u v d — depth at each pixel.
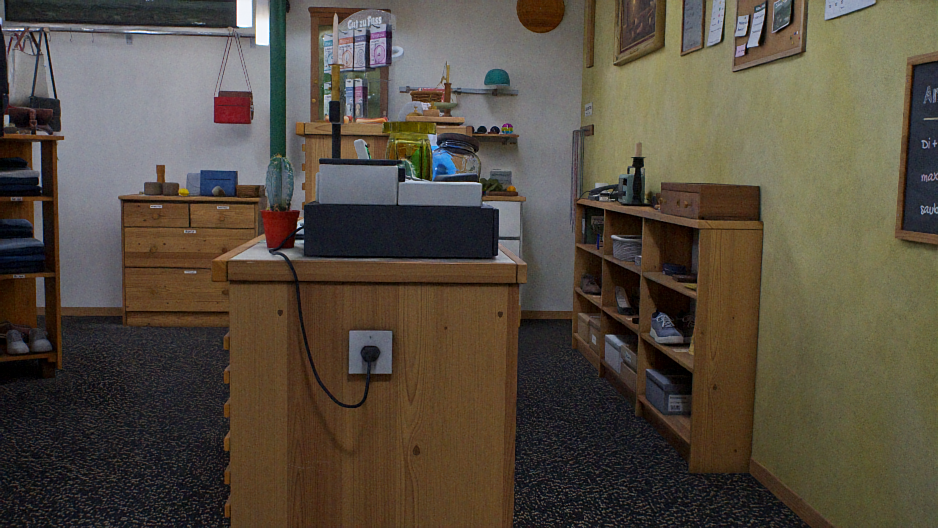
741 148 3.493
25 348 4.480
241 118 6.066
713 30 3.803
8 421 3.818
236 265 1.798
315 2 6.352
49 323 4.692
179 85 6.337
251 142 6.415
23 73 5.187
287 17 6.348
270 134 5.923
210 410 4.051
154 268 6.008
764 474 3.221
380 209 1.884
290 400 1.846
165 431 3.723
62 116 6.296
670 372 3.952
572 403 4.302
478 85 6.500
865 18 2.575
